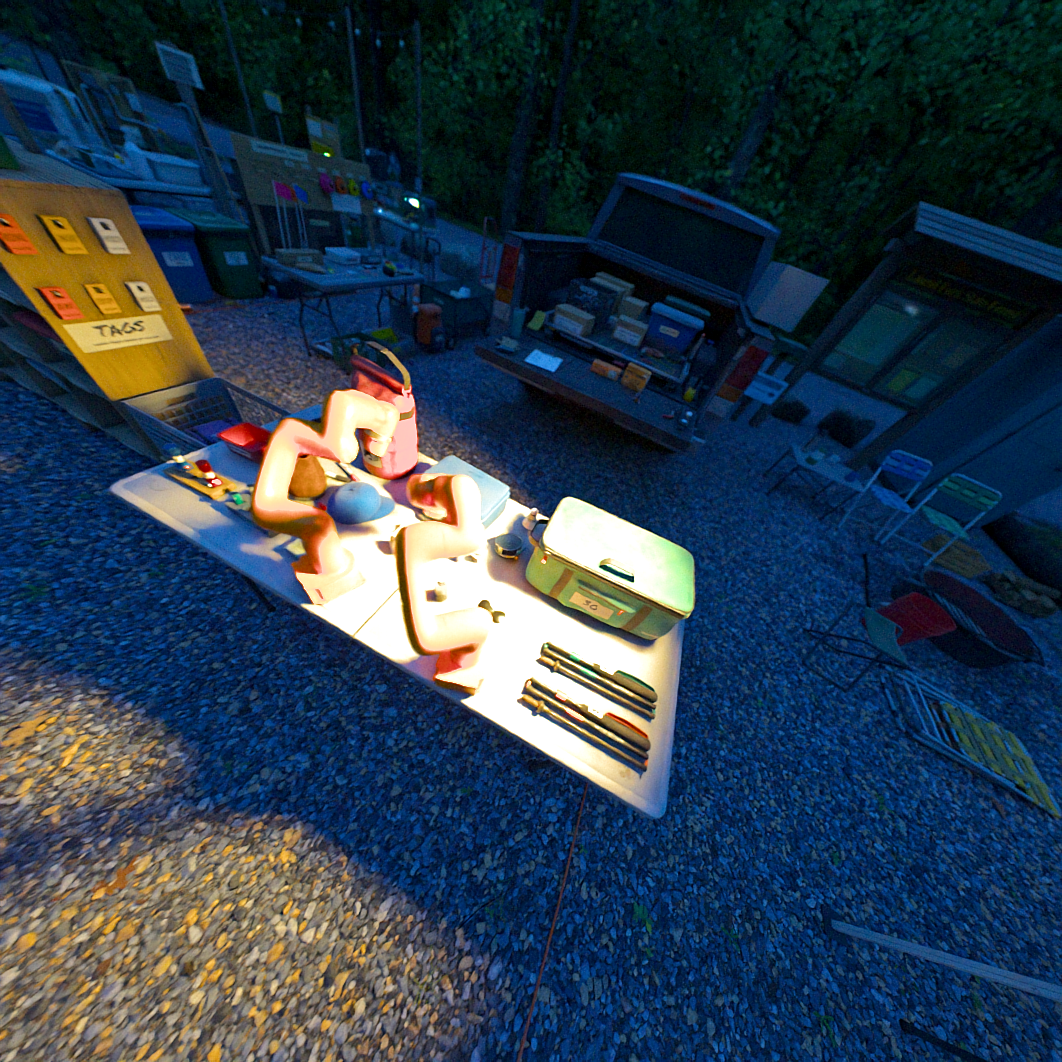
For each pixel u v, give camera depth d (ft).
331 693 4.426
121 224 3.904
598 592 3.096
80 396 5.074
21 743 3.446
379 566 3.227
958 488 10.128
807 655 6.786
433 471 3.736
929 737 6.021
